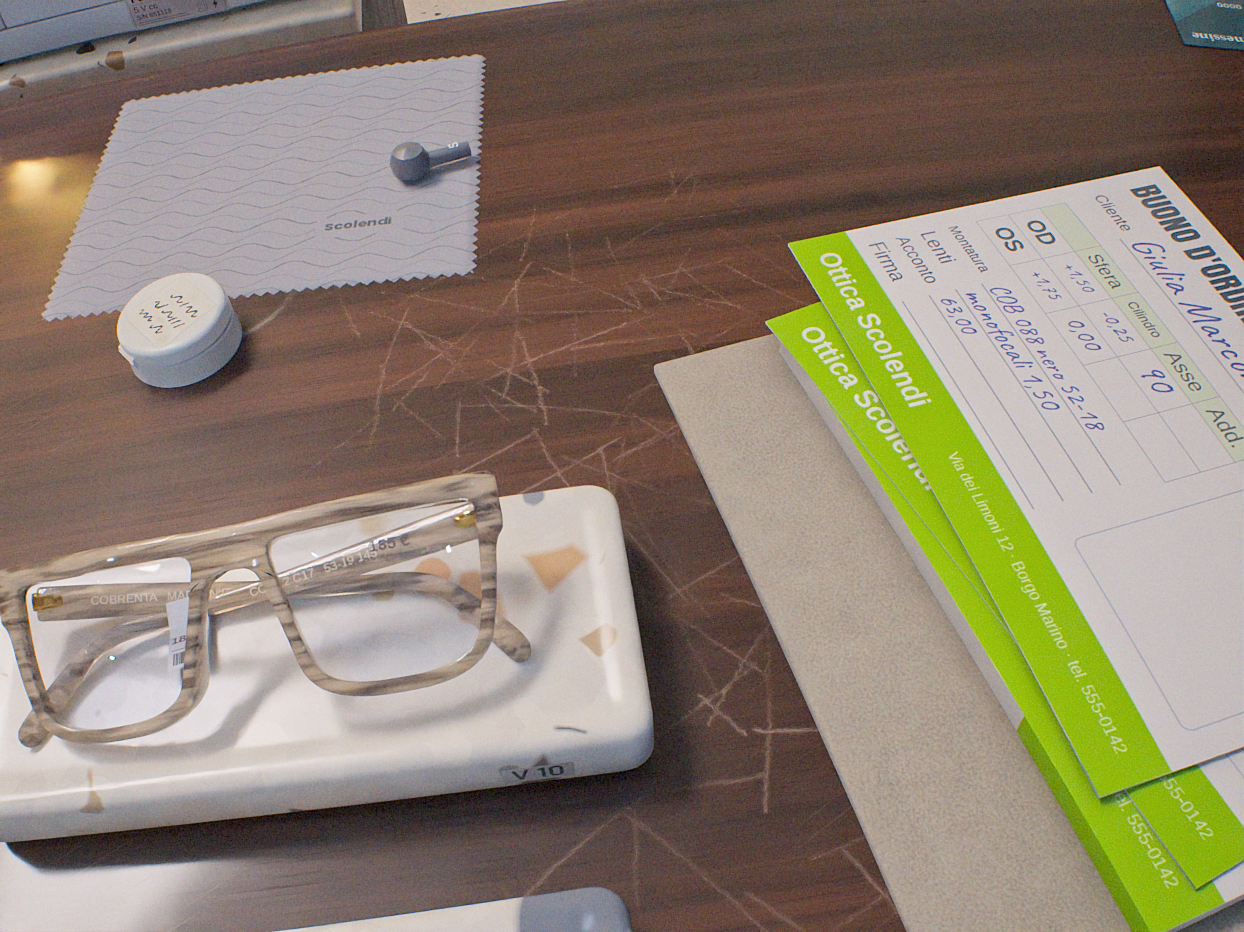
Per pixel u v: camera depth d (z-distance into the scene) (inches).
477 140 18.09
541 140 17.92
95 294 17.04
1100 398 13.24
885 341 14.03
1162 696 11.08
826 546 13.01
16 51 21.91
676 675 12.50
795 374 14.41
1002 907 10.58
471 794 11.99
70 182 18.84
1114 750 10.82
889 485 12.95
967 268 14.62
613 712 11.30
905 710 11.81
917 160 16.83
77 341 16.51
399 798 11.77
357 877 11.61
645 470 14.06
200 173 18.45
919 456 13.01
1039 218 15.04
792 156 17.12
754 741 11.98
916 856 10.96
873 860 11.15
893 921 10.80
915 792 11.32
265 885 11.66
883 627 12.37
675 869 11.33
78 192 18.63
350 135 18.54
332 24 21.92
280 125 18.95
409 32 20.21
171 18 21.92
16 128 20.09
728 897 11.11
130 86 20.35
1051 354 13.68
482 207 17.13
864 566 12.82
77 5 21.34
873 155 16.98
